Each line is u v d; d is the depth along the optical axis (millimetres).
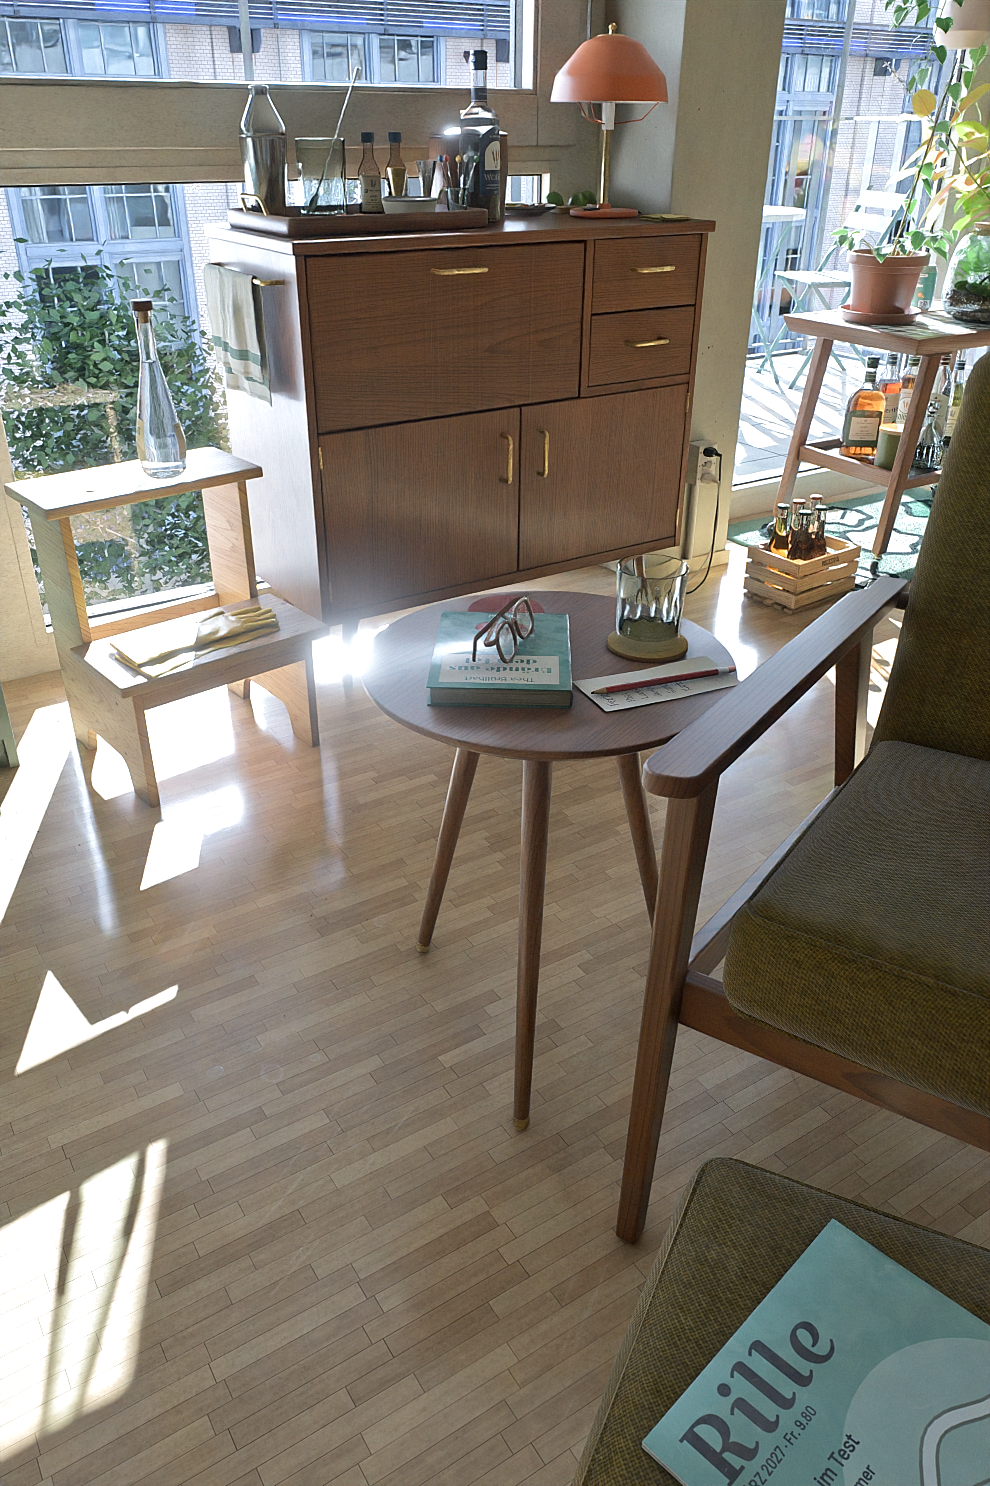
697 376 2688
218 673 1909
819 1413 661
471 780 1393
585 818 1901
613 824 1885
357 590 2214
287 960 1575
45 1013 1480
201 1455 990
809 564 2649
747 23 2356
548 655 1193
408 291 2008
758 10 2357
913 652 1300
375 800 1948
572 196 2490
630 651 1241
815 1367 685
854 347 5107
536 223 2213
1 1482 970
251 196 1967
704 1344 703
